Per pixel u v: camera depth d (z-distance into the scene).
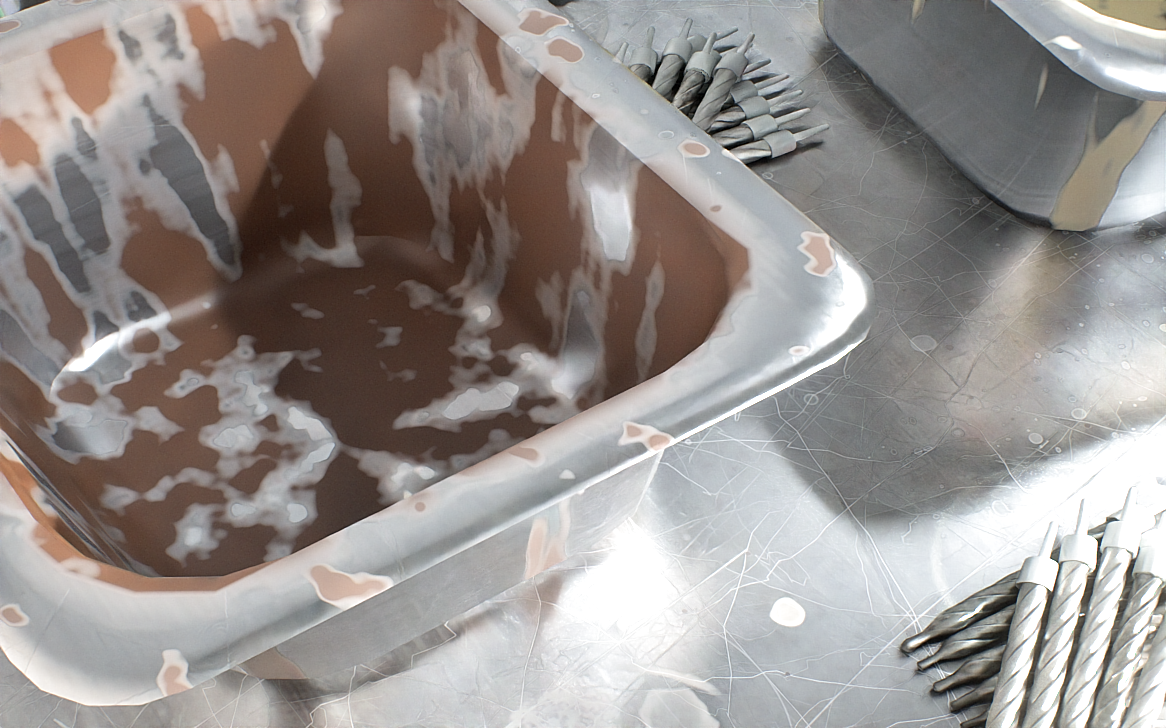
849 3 0.428
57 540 0.256
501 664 0.345
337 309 0.405
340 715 0.338
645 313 0.337
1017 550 0.361
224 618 0.246
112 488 0.370
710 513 0.368
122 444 0.380
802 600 0.354
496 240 0.384
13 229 0.356
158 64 0.346
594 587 0.356
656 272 0.323
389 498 0.370
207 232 0.391
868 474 0.374
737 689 0.341
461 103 0.358
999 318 0.402
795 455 0.378
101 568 0.253
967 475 0.374
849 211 0.425
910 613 0.352
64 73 0.334
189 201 0.380
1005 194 0.411
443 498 0.259
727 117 0.439
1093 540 0.348
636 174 0.310
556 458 0.263
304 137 0.383
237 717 0.338
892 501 0.370
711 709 0.338
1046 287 0.409
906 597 0.354
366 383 0.390
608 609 0.353
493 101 0.343
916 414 0.385
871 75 0.439
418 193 0.399
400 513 0.258
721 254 0.295
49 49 0.328
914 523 0.366
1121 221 0.410
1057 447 0.378
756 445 0.379
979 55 0.382
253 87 0.364
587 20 0.472
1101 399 0.387
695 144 0.307
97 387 0.390
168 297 0.399
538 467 0.262
